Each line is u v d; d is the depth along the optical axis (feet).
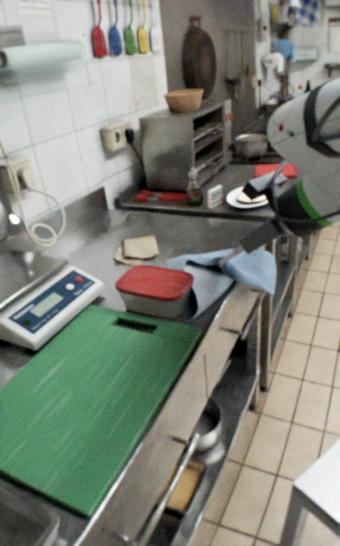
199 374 2.605
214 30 7.209
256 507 4.114
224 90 8.124
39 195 3.885
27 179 3.430
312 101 1.680
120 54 4.736
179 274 2.864
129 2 4.537
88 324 2.688
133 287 2.763
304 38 11.789
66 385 2.199
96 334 2.581
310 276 8.148
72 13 3.865
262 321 4.936
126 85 4.954
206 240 3.809
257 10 9.564
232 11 7.931
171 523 3.341
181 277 2.822
